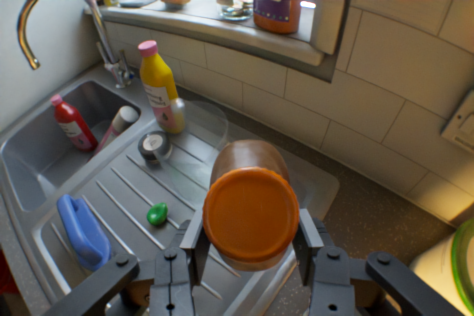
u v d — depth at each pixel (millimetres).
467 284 175
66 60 711
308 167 446
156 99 456
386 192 399
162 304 56
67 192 446
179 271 77
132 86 668
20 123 621
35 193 589
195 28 430
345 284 60
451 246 212
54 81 711
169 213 414
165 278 73
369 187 410
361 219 373
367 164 408
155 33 554
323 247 84
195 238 99
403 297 54
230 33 387
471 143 232
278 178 74
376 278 67
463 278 181
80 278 341
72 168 723
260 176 75
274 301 308
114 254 362
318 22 291
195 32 478
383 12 229
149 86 435
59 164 739
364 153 397
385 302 72
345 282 65
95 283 69
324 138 442
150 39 586
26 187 554
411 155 329
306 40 341
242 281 334
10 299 1034
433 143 288
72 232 307
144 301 81
